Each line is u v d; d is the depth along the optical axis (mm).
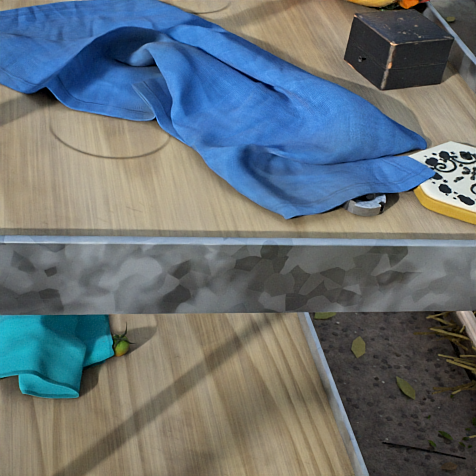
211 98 636
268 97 642
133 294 500
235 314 1126
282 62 675
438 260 526
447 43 705
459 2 2644
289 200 554
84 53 628
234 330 1103
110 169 563
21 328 998
